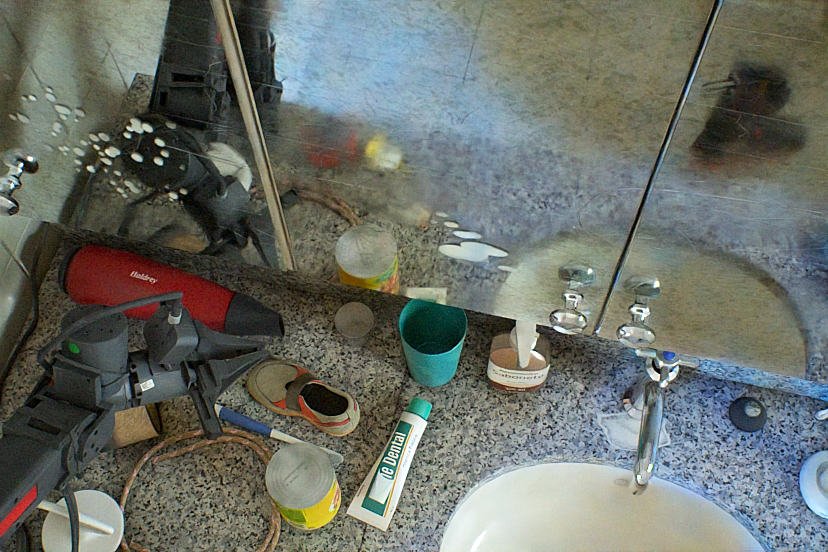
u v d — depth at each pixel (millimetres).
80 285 1257
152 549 1185
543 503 1360
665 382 1107
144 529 1195
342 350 1295
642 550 1346
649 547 1347
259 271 1308
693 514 1298
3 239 1262
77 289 1260
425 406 1229
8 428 923
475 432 1246
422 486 1217
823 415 1130
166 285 1252
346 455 1234
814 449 1235
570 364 1286
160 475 1224
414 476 1222
